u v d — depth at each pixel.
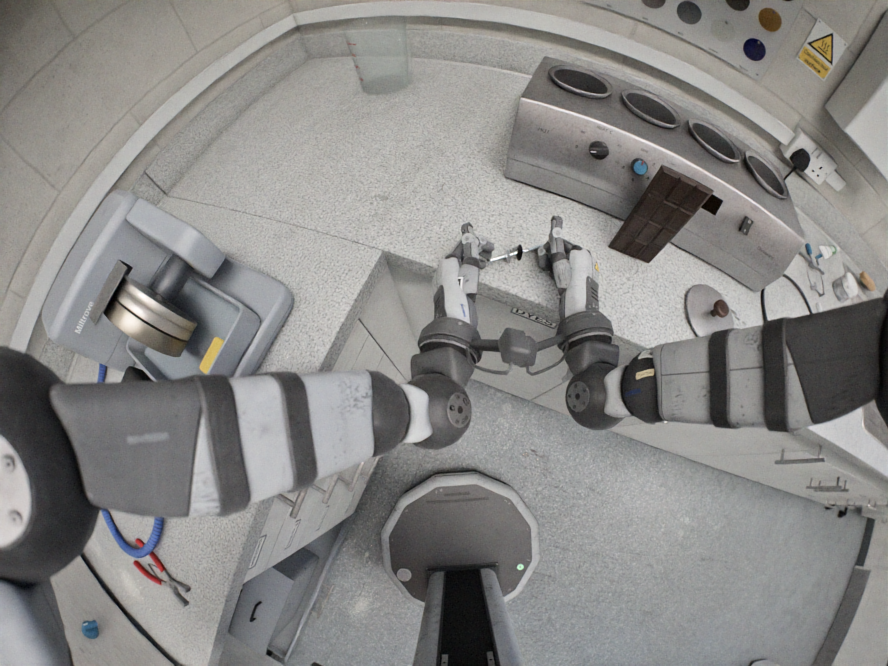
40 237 0.277
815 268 0.387
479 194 0.458
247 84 0.580
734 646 0.660
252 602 0.712
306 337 0.398
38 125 0.173
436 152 0.496
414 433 0.235
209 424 0.104
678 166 0.313
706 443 0.712
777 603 0.687
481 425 1.212
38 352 0.326
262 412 0.129
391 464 1.182
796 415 0.089
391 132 0.525
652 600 0.887
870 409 0.270
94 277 0.252
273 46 0.581
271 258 0.444
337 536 1.041
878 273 0.320
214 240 0.470
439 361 0.282
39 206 0.252
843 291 0.338
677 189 0.268
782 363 0.101
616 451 1.137
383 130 0.529
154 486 0.079
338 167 0.500
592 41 0.431
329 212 0.465
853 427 0.269
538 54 0.522
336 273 0.426
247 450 0.118
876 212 0.239
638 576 0.942
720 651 0.675
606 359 0.297
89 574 0.247
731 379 0.136
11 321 0.249
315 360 0.387
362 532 1.096
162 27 0.286
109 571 0.276
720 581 0.850
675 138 0.318
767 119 0.335
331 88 0.614
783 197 0.274
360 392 0.190
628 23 0.363
